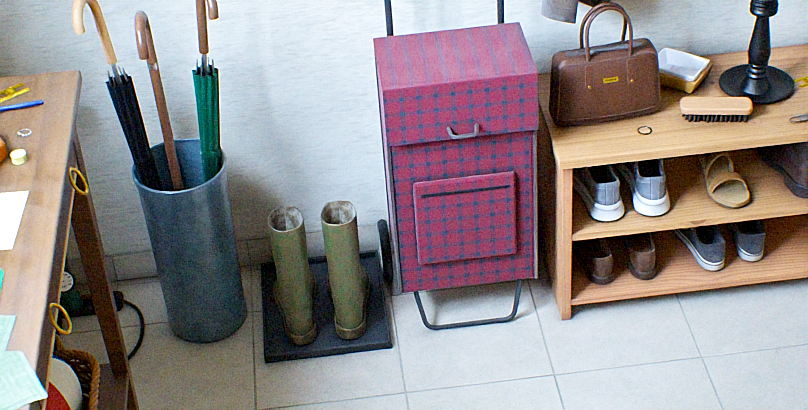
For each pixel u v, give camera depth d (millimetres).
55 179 2297
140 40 2655
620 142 3002
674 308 3259
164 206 3034
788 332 3169
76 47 3091
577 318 3254
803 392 3018
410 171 2993
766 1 2968
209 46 3122
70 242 3402
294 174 3349
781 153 3194
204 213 3062
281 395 3120
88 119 3202
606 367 3120
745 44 3258
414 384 3118
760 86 3104
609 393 3056
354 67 3191
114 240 3411
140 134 3010
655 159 3267
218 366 3209
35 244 2162
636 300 3290
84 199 2662
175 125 3235
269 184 3359
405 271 3153
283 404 3097
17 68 3107
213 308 3219
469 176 3012
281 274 3119
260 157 3310
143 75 3149
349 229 3053
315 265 3468
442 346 3210
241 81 3183
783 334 3165
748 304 3252
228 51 3134
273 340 3260
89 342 3305
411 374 3144
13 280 2095
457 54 2935
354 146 3318
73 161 2565
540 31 3183
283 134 3279
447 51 2948
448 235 3087
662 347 3158
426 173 3000
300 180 3361
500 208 3057
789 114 3042
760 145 2990
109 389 2897
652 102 3047
